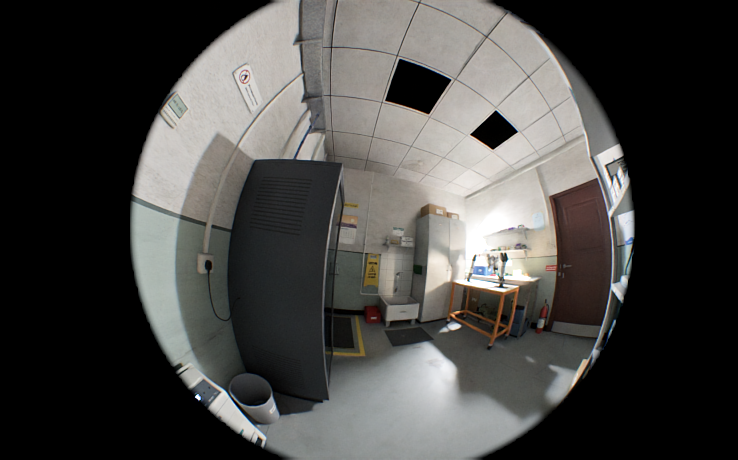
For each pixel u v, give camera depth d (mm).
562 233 848
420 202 2840
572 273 585
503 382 363
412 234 2667
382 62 672
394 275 2436
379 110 1277
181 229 150
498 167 1815
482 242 2507
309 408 288
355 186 2575
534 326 897
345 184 2537
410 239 2502
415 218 2744
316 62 490
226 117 230
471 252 2787
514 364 499
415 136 1652
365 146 1957
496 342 997
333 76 799
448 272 2145
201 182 231
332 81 859
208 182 273
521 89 444
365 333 1559
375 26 289
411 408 393
